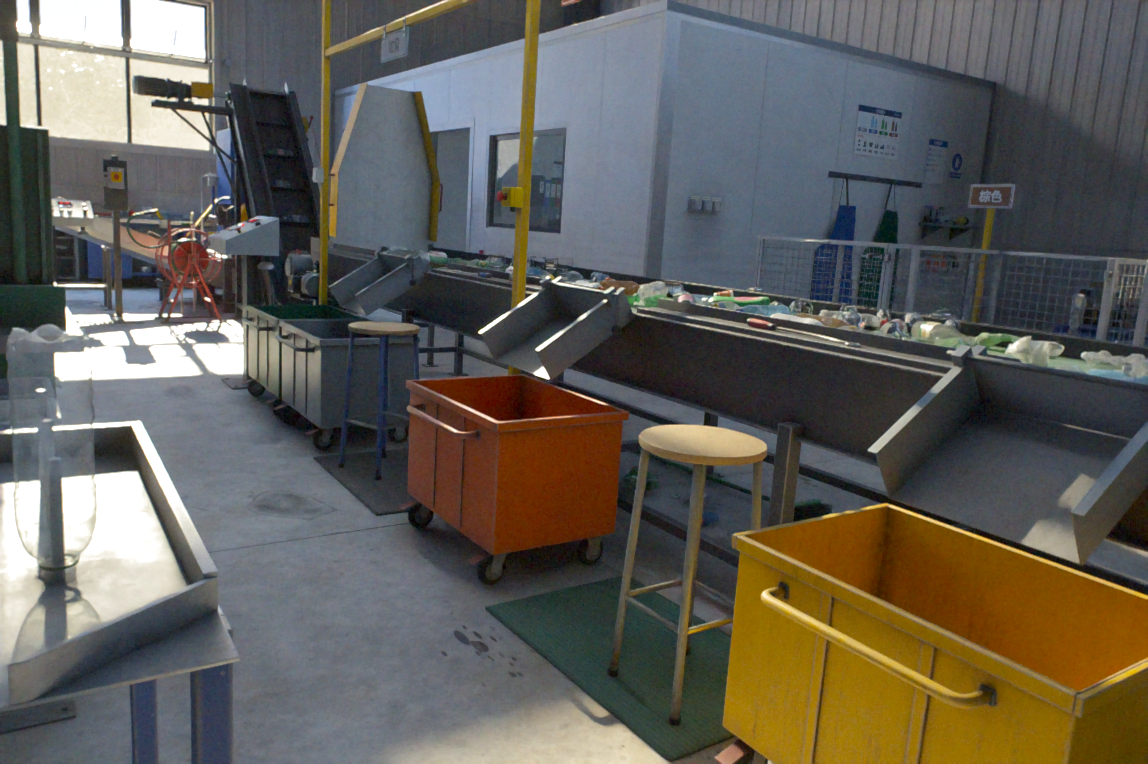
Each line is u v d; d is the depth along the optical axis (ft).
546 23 45.624
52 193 34.861
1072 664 5.539
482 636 7.949
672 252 21.877
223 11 37.119
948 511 5.532
